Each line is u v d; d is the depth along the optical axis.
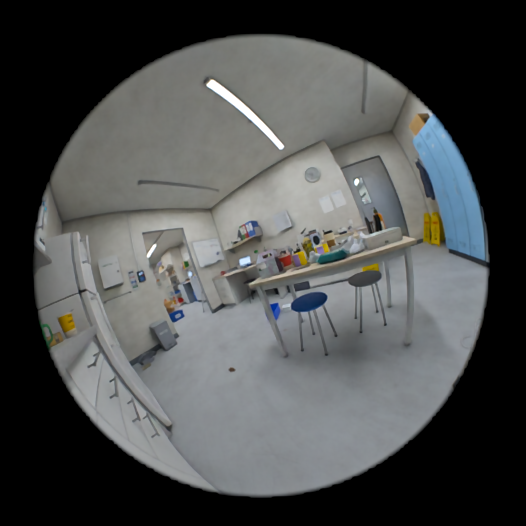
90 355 0.230
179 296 6.132
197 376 1.087
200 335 2.088
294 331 1.429
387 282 0.995
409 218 1.899
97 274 1.299
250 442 0.396
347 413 0.403
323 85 0.732
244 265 3.337
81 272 0.389
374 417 0.296
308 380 0.753
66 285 0.290
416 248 1.767
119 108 0.331
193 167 1.829
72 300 0.310
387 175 1.913
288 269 1.038
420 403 0.181
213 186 2.682
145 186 1.559
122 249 1.743
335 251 0.735
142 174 1.356
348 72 0.438
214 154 1.739
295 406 0.585
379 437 0.180
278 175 2.634
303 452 0.278
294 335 1.357
